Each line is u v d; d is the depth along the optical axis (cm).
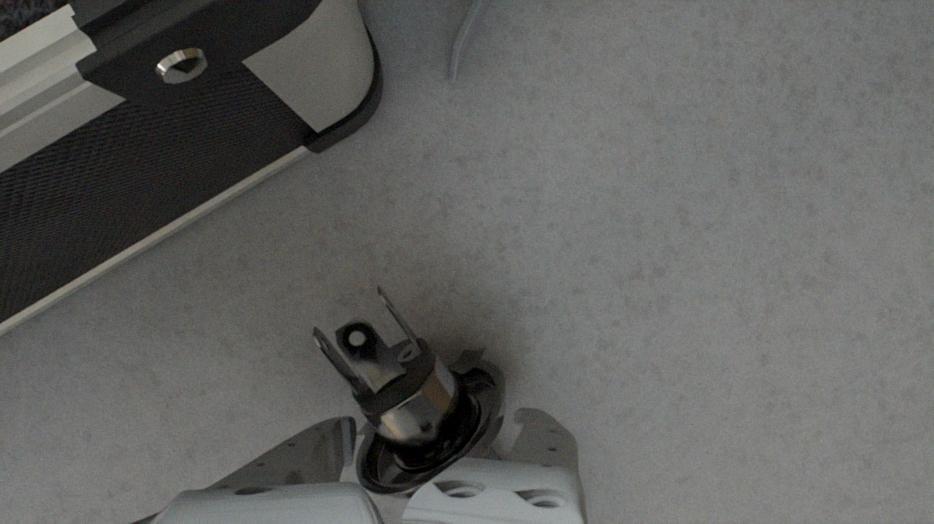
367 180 15.4
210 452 15.3
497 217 15.6
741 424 16.3
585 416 15.9
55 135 6.6
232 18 6.2
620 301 15.9
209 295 15.1
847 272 16.4
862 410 16.5
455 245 15.6
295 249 15.3
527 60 15.6
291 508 6.1
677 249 16.0
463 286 15.6
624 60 15.8
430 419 12.3
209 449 15.2
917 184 16.5
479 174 15.6
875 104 16.3
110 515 15.1
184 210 12.9
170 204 11.9
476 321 15.7
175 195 11.5
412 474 12.8
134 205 10.7
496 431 12.4
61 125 6.5
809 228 16.3
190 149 9.7
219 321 15.2
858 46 16.2
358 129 14.1
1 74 5.5
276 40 7.3
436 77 15.4
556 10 15.6
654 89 15.9
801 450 16.4
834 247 16.3
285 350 15.3
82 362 15.0
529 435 11.5
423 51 15.4
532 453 10.5
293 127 11.7
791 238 16.2
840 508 16.6
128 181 9.5
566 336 15.9
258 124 10.4
